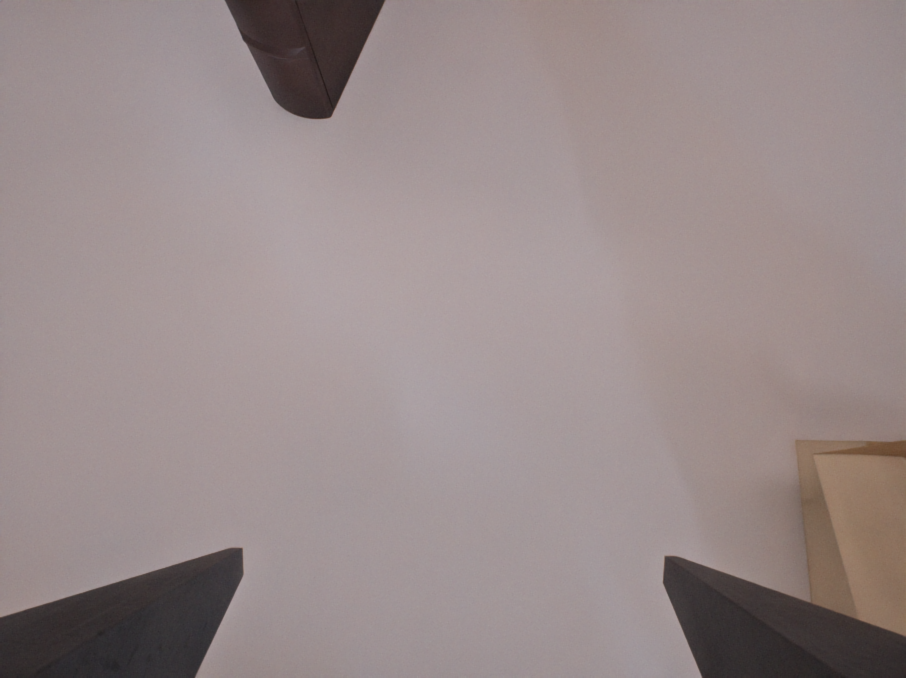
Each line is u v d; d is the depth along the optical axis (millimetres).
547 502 242
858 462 189
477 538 238
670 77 291
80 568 233
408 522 239
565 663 228
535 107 286
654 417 251
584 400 252
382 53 292
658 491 244
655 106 287
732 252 269
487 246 268
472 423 249
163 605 81
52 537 236
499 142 281
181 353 254
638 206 274
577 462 246
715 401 253
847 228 273
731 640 83
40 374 251
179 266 264
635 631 231
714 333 260
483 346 257
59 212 269
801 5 302
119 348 255
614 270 266
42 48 290
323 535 237
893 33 299
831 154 282
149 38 292
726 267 267
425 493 242
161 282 262
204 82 286
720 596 86
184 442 245
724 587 90
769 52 295
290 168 276
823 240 271
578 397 252
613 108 286
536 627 231
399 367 254
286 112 283
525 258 267
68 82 285
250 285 262
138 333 256
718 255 269
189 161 276
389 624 230
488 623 231
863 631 72
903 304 265
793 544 239
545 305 262
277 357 255
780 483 245
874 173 280
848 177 279
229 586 104
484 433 248
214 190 273
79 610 74
